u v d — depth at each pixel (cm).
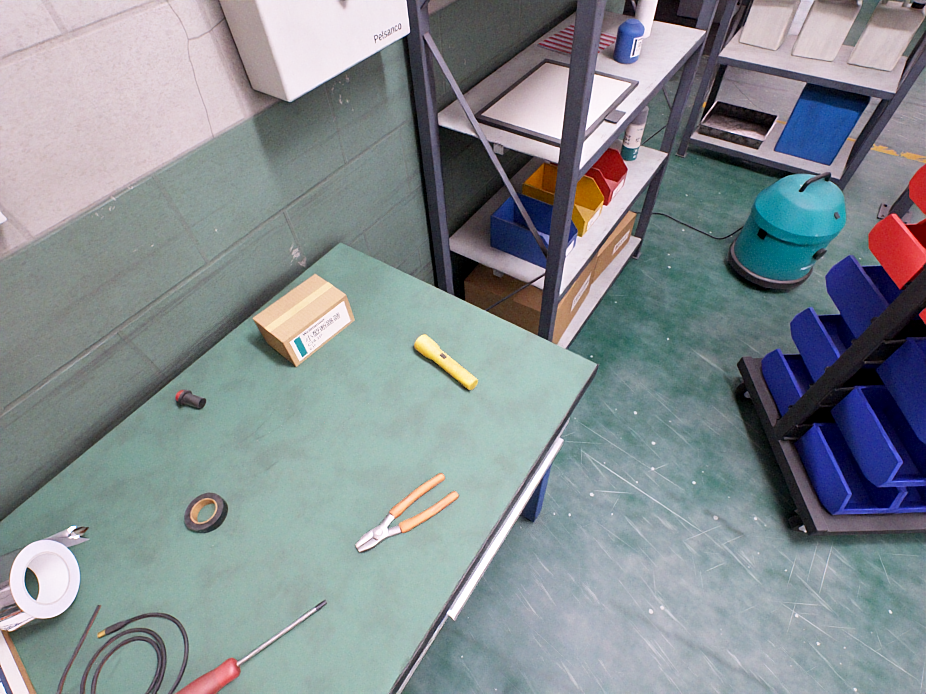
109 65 69.4
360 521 80.2
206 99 82.5
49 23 62.4
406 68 118.3
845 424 135.4
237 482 84.9
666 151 193.4
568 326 197.9
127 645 70.5
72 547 79.1
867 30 221.2
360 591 73.8
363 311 107.9
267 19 75.0
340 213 121.0
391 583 74.4
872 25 219.2
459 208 168.3
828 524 143.8
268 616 72.2
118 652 70.0
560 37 158.9
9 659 69.6
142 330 90.9
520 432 88.9
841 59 236.5
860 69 229.8
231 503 82.7
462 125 128.6
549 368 97.1
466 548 77.1
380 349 101.4
